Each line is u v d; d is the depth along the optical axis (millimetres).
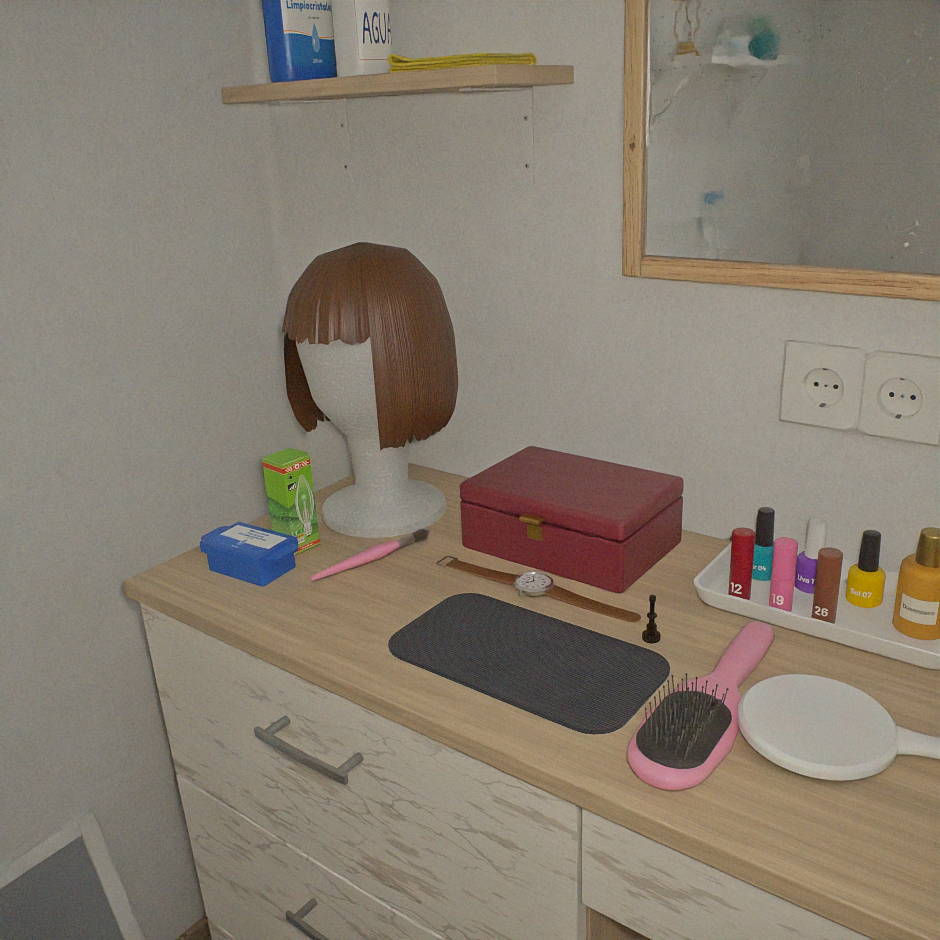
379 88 925
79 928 1177
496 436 1165
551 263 1034
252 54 1196
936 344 816
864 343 854
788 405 906
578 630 833
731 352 937
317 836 907
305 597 918
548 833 694
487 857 750
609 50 912
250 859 1015
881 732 654
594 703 730
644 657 788
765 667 770
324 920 956
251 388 1304
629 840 644
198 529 1275
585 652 799
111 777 1233
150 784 1289
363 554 972
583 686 752
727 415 963
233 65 1177
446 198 1093
